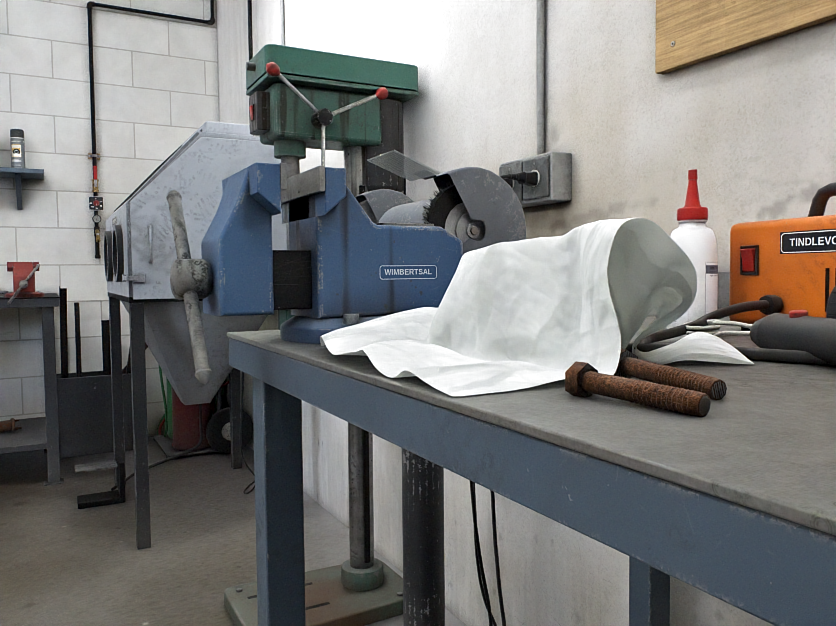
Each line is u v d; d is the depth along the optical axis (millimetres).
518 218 1310
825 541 215
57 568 2271
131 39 3965
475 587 1835
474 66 1758
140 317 2392
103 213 3931
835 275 707
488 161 1717
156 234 2392
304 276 754
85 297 3904
